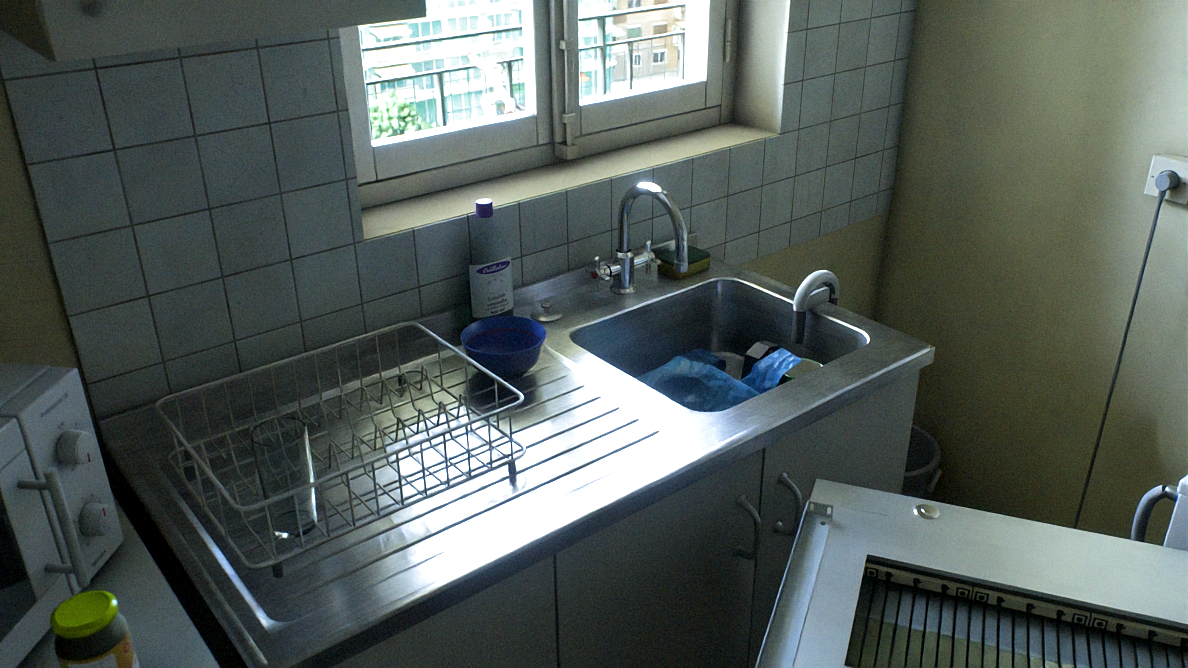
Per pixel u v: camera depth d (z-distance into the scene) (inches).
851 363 65.24
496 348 66.20
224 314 59.88
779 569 66.15
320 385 63.33
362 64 65.50
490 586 48.00
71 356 55.36
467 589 47.07
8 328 52.85
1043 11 82.77
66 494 43.81
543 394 62.52
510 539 49.23
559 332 69.77
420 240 66.76
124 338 56.63
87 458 43.72
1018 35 85.01
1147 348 83.96
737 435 57.47
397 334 67.61
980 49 88.06
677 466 54.67
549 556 49.95
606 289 76.32
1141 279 80.48
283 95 57.55
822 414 61.38
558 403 61.50
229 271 59.15
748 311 77.83
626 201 72.17
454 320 70.23
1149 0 76.22
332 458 56.29
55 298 53.79
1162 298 81.81
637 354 74.95
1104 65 80.17
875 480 70.24
